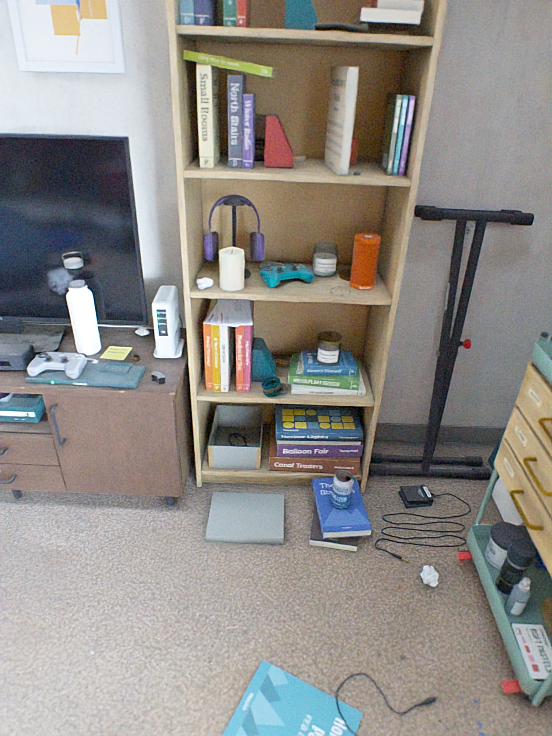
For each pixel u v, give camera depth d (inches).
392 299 54.90
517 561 49.55
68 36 51.78
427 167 59.26
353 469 68.58
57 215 54.35
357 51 52.31
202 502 67.47
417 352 72.51
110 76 54.55
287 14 44.23
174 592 55.59
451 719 45.19
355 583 57.51
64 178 52.30
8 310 60.41
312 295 55.32
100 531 62.48
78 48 52.36
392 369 74.07
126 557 59.32
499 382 75.08
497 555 54.68
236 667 48.71
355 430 66.82
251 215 61.53
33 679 46.73
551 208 61.54
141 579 56.83
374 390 62.93
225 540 61.68
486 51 52.91
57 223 54.81
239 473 68.72
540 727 44.70
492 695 47.12
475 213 57.87
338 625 52.96
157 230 63.58
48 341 62.06
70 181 52.46
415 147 47.37
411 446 79.44
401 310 69.06
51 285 58.66
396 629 52.77
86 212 54.17
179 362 59.86
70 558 58.81
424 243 64.10
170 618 52.88
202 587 56.29
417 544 62.53
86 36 51.78
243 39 46.70
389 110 49.70
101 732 43.17
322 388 63.44
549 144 57.68
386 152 50.54
